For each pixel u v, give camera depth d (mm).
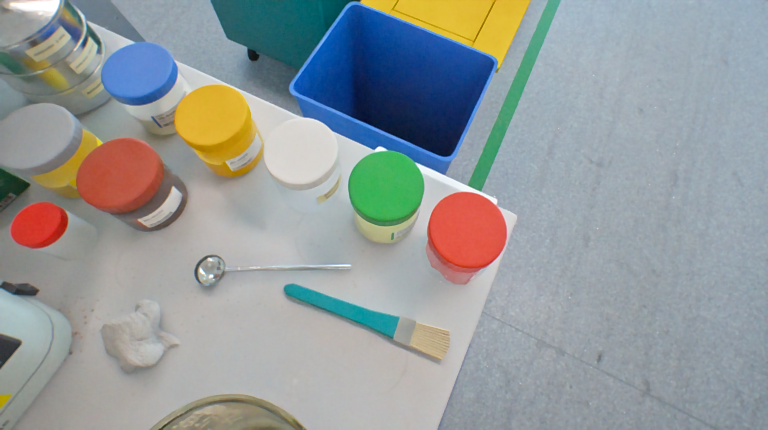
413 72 1195
